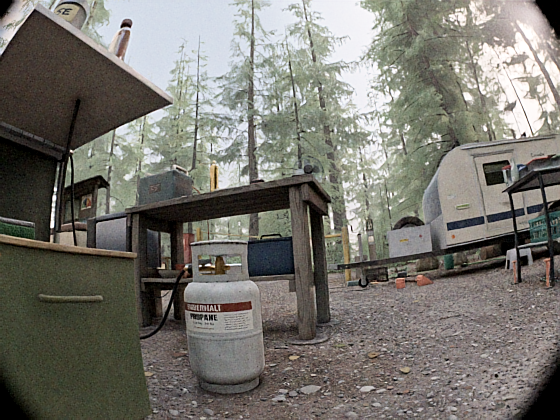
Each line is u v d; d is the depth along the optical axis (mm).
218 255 862
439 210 3294
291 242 1620
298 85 25321
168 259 7094
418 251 3548
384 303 2192
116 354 458
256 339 778
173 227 2217
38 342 306
